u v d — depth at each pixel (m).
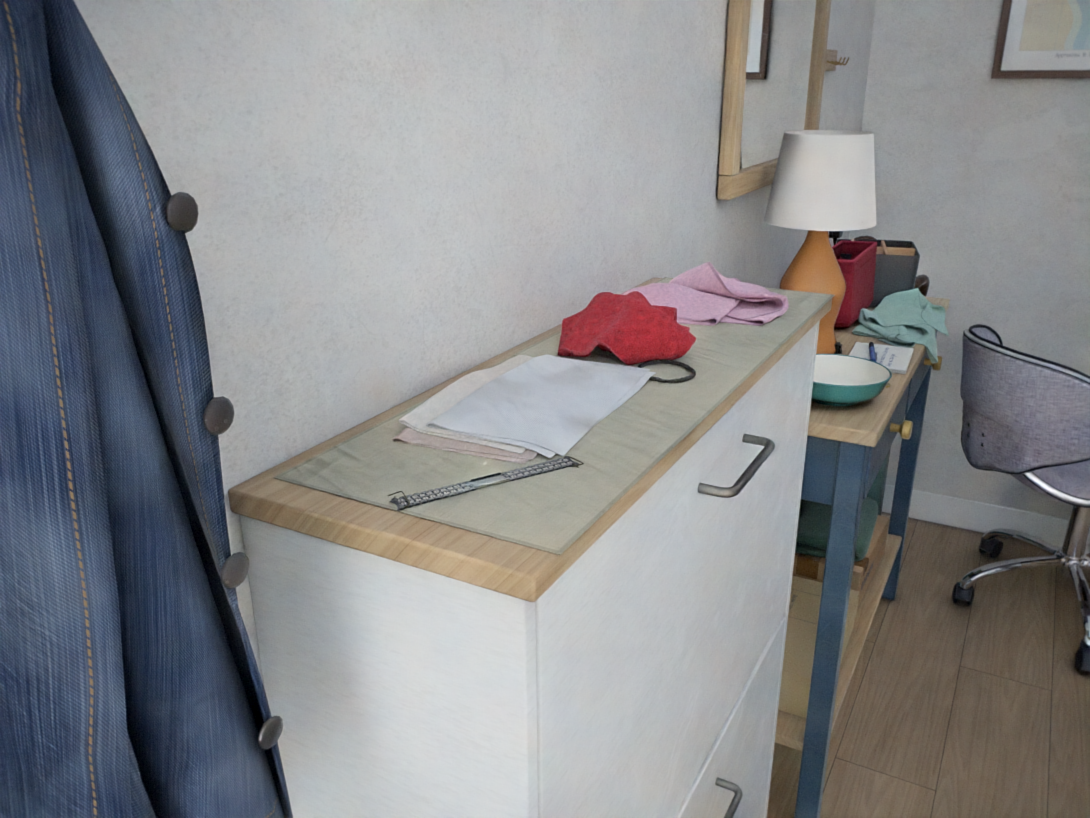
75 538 0.364
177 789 0.440
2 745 0.372
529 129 0.950
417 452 0.715
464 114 0.842
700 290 1.165
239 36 0.602
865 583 2.021
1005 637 2.199
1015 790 1.733
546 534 0.587
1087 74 2.199
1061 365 1.900
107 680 0.375
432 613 0.604
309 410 0.724
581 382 0.845
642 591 0.756
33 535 0.355
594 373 0.870
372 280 0.766
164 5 0.549
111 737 0.378
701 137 1.407
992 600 2.353
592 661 0.681
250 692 0.528
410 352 0.831
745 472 0.870
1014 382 1.965
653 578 0.776
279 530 0.654
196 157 0.588
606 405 0.800
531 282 1.009
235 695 0.469
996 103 2.333
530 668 0.585
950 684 2.033
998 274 2.459
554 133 0.998
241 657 0.519
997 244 2.437
